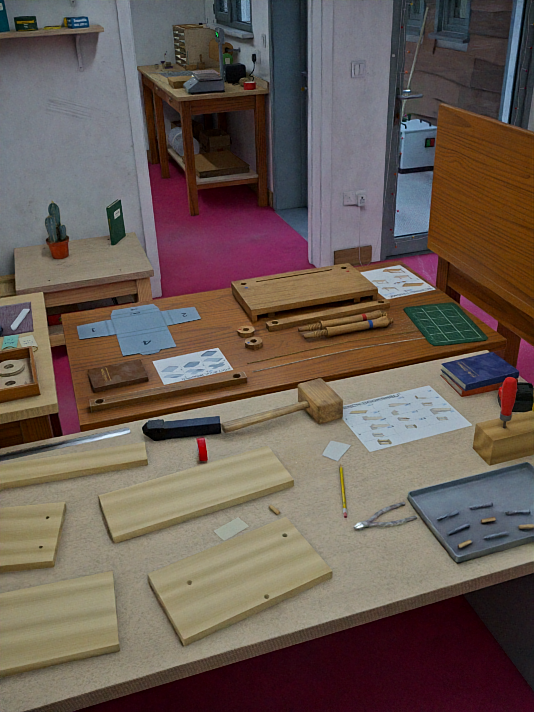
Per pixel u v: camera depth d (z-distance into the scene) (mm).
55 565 1376
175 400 1875
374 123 4211
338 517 1467
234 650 1199
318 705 1928
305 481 1571
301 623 1239
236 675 2016
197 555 1362
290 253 4836
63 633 1214
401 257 4707
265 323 2249
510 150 1983
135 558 1385
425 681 1980
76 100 3646
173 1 6525
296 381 1939
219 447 1689
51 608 1262
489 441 1579
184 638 1197
